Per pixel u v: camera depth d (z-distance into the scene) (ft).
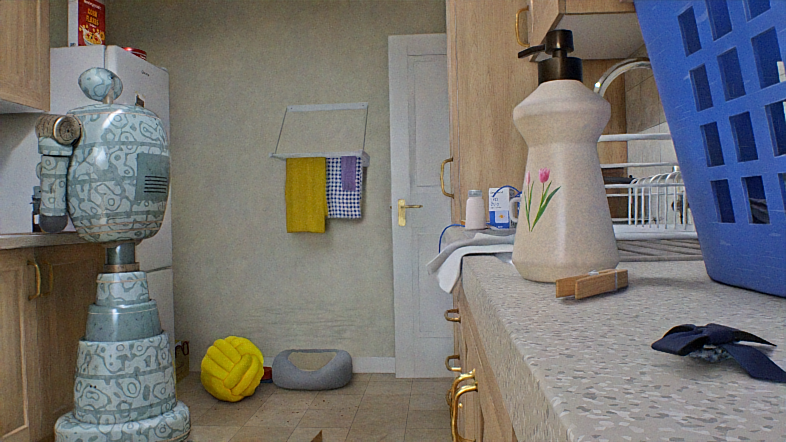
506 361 0.824
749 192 1.461
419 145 11.276
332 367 10.710
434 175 11.265
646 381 0.538
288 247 11.977
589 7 4.891
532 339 0.733
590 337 0.734
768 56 1.518
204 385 10.055
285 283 11.986
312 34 11.921
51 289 7.159
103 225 6.642
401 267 11.287
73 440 6.449
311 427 8.791
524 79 6.552
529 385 0.616
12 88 7.868
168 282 10.275
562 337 0.739
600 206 1.298
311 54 11.924
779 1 0.840
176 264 12.170
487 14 6.581
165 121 10.287
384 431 8.569
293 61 11.954
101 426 6.510
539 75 1.374
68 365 7.665
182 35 12.141
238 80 12.048
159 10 12.181
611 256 1.288
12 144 8.816
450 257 2.335
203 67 12.107
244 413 9.470
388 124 11.804
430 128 11.266
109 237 6.732
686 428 0.418
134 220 6.781
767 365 0.538
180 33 12.145
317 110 11.876
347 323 11.887
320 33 11.907
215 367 9.816
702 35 1.073
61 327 7.546
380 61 11.812
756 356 0.552
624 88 6.464
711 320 0.817
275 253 12.000
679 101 1.215
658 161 5.566
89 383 6.591
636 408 0.465
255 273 12.035
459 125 6.612
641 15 1.324
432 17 11.724
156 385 6.850
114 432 6.506
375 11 11.816
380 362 11.787
